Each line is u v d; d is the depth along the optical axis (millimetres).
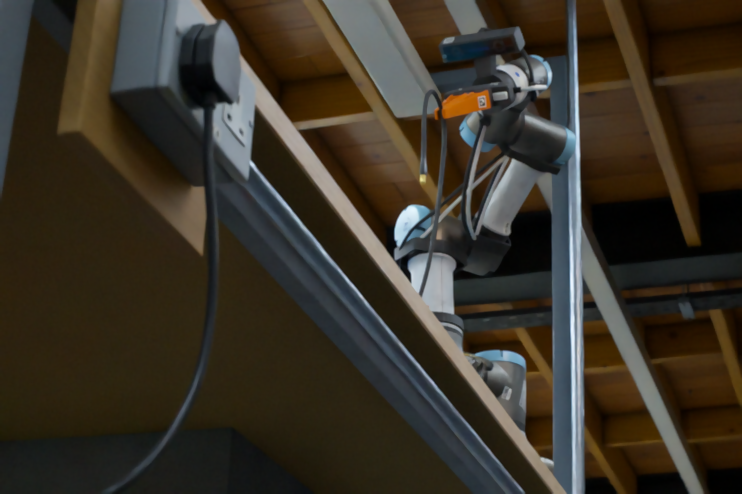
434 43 4537
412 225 2454
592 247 4695
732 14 4323
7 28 1008
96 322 1761
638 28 4224
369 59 2753
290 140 1383
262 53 4623
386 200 5460
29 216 1518
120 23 1078
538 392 7144
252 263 1597
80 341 1816
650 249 5397
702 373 6854
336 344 1655
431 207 5494
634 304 5492
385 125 4587
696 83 4668
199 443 2079
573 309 2597
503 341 6597
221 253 1578
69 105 1023
